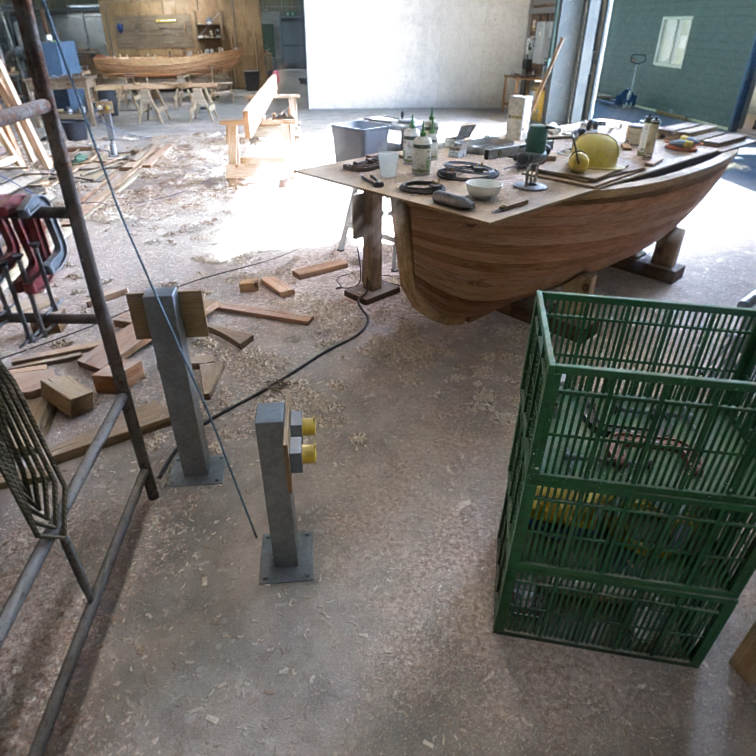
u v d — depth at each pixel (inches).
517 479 62.77
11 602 46.61
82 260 63.92
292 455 61.29
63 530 55.13
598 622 67.22
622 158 124.24
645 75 525.74
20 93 534.82
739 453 47.23
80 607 68.65
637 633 61.60
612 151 106.00
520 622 64.75
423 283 107.49
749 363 57.51
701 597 56.19
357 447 95.45
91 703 58.62
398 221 97.05
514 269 110.09
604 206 104.75
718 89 429.51
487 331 132.12
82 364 116.31
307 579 72.54
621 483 50.88
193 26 628.34
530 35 466.80
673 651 62.79
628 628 61.46
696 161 163.52
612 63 583.02
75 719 57.13
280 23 958.33
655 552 54.51
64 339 125.34
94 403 105.74
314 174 106.99
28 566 49.86
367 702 59.30
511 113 140.24
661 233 133.70
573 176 102.80
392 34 466.29
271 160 258.13
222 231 194.23
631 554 60.34
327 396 108.32
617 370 45.03
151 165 286.12
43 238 65.78
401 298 147.29
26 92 551.84
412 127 111.84
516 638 65.70
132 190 237.93
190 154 315.15
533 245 105.94
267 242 185.14
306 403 105.74
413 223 98.09
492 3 460.53
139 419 98.81
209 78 557.45
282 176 245.27
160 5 613.69
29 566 49.86
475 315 126.22
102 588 64.07
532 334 60.27
